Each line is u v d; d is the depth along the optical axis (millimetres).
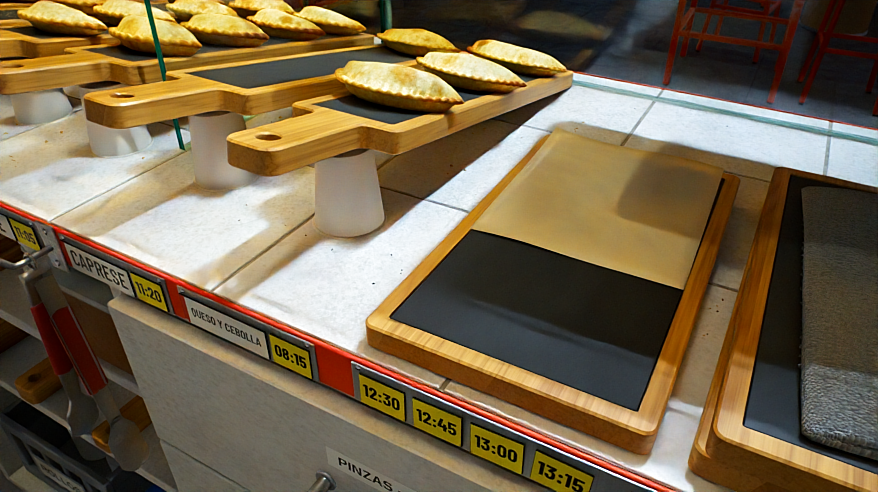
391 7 4542
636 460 360
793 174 558
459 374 402
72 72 597
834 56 3743
